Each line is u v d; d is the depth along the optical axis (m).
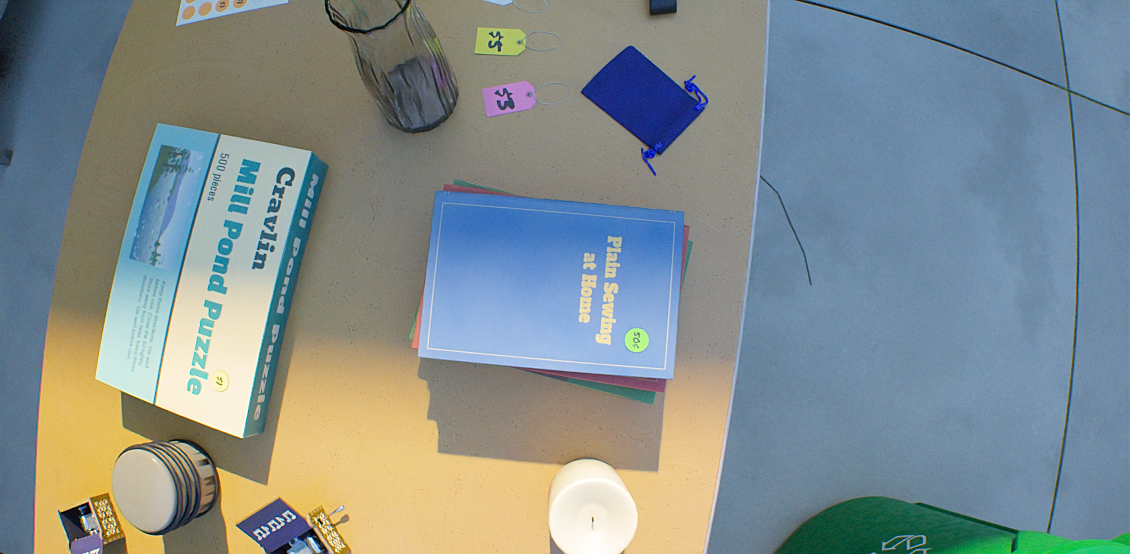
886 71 1.431
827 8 1.454
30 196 1.386
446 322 0.530
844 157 1.402
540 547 0.589
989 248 1.379
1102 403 1.329
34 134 1.408
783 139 1.405
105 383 0.554
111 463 0.592
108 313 0.563
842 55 1.434
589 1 0.655
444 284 0.534
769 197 1.389
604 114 0.640
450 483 0.596
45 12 1.458
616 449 0.600
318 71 0.645
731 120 0.640
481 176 0.631
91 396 0.601
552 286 0.534
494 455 0.599
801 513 1.305
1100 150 1.417
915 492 1.309
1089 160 1.412
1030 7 1.469
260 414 0.583
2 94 1.426
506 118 0.639
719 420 0.604
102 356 0.557
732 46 0.650
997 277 1.370
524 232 0.540
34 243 1.370
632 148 0.636
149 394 0.554
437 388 0.607
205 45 0.650
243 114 0.640
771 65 1.428
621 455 0.600
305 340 0.611
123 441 0.595
